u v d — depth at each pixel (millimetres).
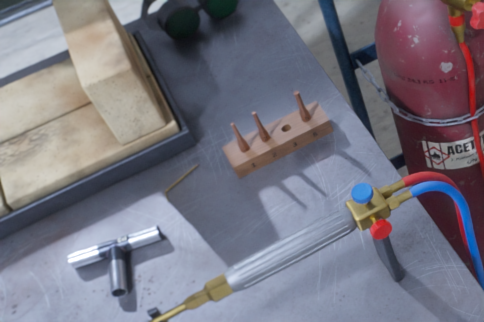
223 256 1004
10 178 1072
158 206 1067
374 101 2355
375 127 2290
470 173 1543
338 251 989
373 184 1048
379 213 862
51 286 1006
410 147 1524
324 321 930
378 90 1473
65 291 998
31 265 1030
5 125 1137
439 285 943
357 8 2628
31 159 1089
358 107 1603
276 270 837
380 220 848
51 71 1198
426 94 1374
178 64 1240
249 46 1247
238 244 1013
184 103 1184
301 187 1059
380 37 1360
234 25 1283
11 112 1152
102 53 1032
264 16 1289
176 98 1193
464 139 1467
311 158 1089
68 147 1096
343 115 1132
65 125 1123
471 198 1602
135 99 1046
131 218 1059
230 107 1168
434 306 926
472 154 1505
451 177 1546
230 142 1124
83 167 1072
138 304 974
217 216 1045
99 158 1077
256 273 828
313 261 984
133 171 1101
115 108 1040
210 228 1034
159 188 1086
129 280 998
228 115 1158
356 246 991
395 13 1321
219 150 1117
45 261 1031
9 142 1113
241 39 1260
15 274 1024
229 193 1067
